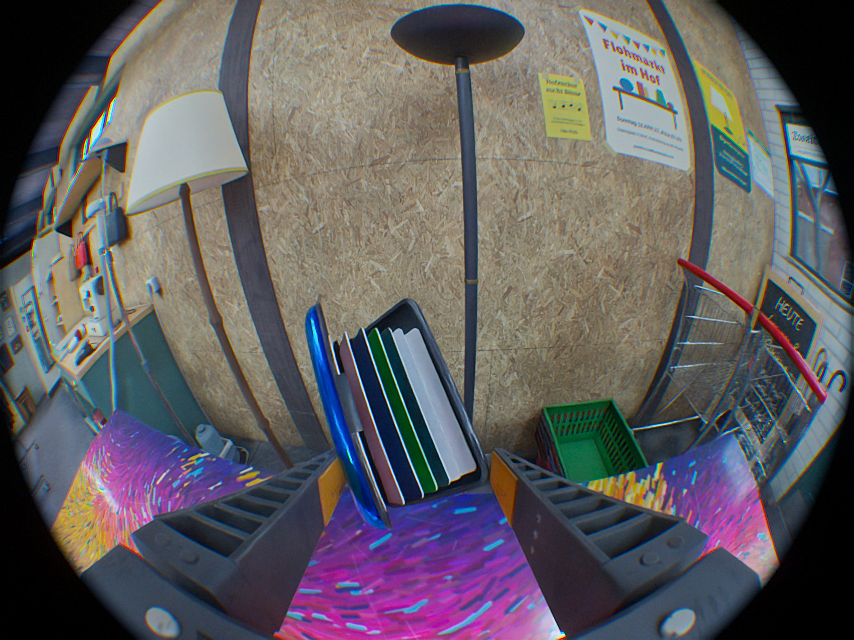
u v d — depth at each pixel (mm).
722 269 765
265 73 570
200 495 382
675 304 868
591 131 634
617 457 884
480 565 311
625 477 394
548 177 720
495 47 367
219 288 936
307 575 289
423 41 361
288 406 1194
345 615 233
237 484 429
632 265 818
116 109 412
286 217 810
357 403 140
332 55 561
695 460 358
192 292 950
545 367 1027
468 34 327
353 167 739
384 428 131
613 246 796
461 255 849
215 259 880
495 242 824
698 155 569
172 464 430
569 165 695
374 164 733
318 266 885
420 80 609
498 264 855
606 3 315
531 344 982
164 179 379
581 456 1029
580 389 1075
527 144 681
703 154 558
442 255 852
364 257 866
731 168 534
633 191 701
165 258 878
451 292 907
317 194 776
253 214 798
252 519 50
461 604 254
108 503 216
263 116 648
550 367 1026
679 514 273
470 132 486
